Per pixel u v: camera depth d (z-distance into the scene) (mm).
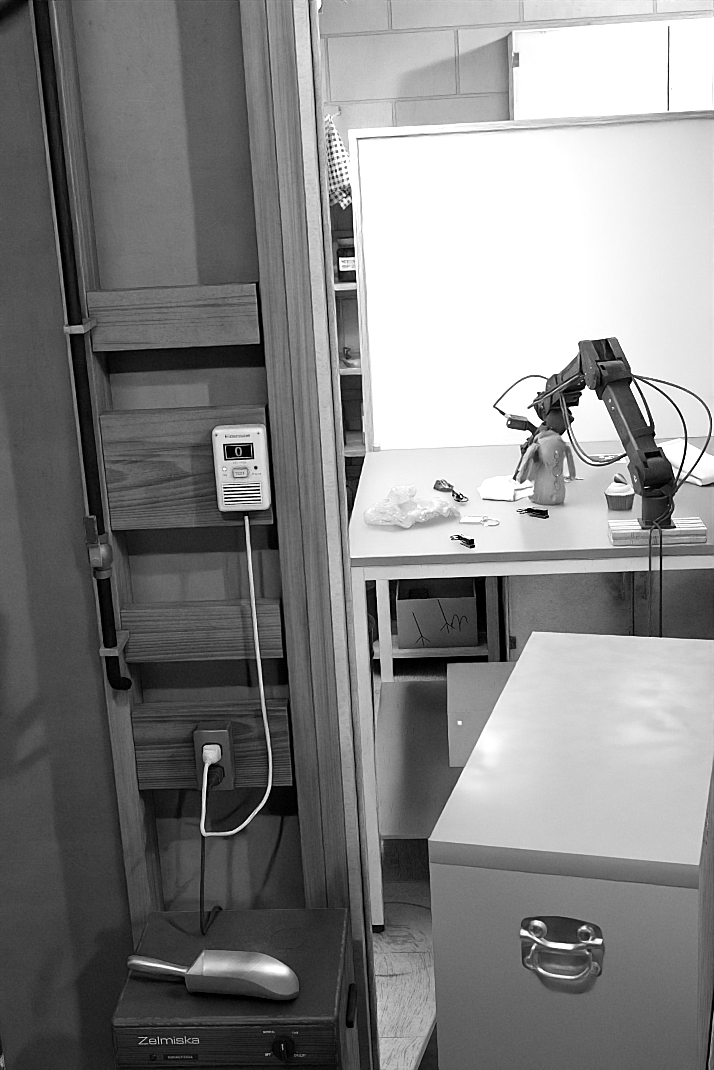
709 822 1513
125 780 2379
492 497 3384
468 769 1563
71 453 2334
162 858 2531
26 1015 2637
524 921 1410
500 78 4489
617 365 3115
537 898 1399
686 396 3878
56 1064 2663
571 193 3748
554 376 3339
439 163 3747
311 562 2256
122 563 2331
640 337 3841
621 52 4183
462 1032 1467
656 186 3730
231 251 2229
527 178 3744
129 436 2216
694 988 1378
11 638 2430
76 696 2453
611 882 1371
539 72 4210
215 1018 2049
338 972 2141
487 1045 1463
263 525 2350
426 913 3337
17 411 2319
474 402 3917
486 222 3782
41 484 2351
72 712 2462
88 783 2498
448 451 3907
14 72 2172
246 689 2433
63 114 2085
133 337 2172
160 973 2115
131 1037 2056
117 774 2377
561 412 3387
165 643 2308
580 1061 1437
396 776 3519
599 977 1404
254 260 2231
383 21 4461
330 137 3964
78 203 2135
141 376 2292
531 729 1654
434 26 4457
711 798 1541
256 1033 2043
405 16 4453
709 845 1527
